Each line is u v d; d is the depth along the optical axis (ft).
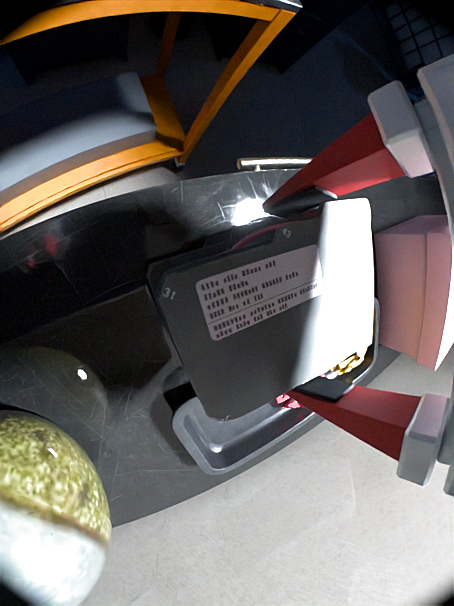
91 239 0.383
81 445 0.467
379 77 4.056
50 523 0.197
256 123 3.165
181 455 0.617
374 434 0.214
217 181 0.461
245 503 0.684
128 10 0.368
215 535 0.579
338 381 0.323
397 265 0.709
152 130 1.792
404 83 4.384
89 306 0.413
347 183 0.245
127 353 0.474
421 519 0.424
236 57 0.898
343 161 0.203
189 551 0.528
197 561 0.492
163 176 2.850
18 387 0.368
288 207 0.315
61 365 0.409
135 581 0.419
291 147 3.569
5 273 0.314
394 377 1.067
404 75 4.175
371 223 0.729
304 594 0.347
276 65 2.918
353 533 0.478
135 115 1.656
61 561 0.171
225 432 0.654
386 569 0.337
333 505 0.592
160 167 2.791
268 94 3.067
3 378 0.347
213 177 0.455
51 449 0.307
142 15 1.731
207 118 1.590
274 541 0.527
